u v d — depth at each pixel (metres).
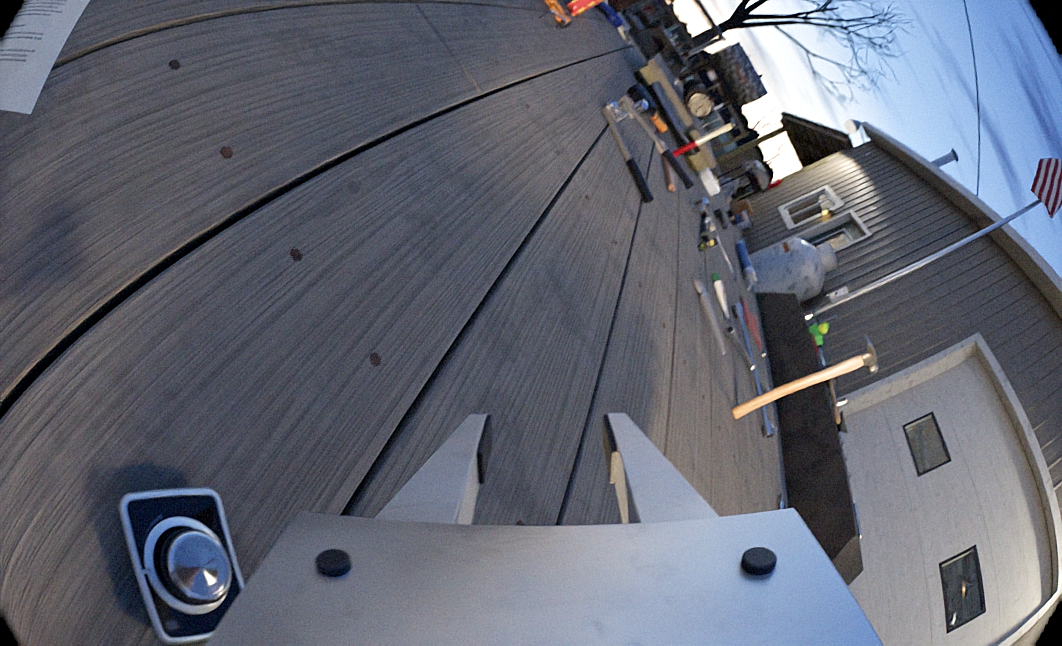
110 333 0.208
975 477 2.760
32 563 0.118
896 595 2.591
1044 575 1.443
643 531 0.086
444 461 0.162
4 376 0.140
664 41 6.927
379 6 0.564
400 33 0.582
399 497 0.139
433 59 0.628
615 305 0.812
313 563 0.076
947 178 5.206
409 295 0.429
